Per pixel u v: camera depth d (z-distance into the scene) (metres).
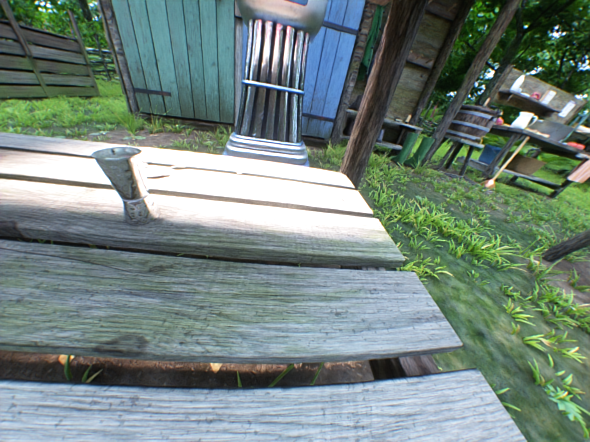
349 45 1.306
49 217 0.191
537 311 0.523
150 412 0.092
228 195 0.305
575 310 0.527
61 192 0.232
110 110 1.955
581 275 0.758
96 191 0.249
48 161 0.296
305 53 0.682
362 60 1.758
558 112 2.152
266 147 0.802
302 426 0.099
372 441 0.098
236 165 0.422
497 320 0.473
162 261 0.176
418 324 0.167
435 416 0.111
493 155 2.182
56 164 0.292
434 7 1.583
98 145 0.395
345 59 1.363
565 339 0.451
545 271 0.702
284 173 0.430
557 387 0.345
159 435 0.086
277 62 0.671
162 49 1.241
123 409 0.090
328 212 0.337
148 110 1.489
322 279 0.195
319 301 0.173
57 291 0.131
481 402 0.121
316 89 1.490
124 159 0.166
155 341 0.120
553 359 0.397
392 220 0.789
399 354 0.149
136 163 0.178
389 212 0.882
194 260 0.185
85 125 1.316
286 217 0.281
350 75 1.460
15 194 0.211
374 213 0.861
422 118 4.702
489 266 0.685
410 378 0.130
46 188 0.233
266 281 0.181
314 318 0.158
